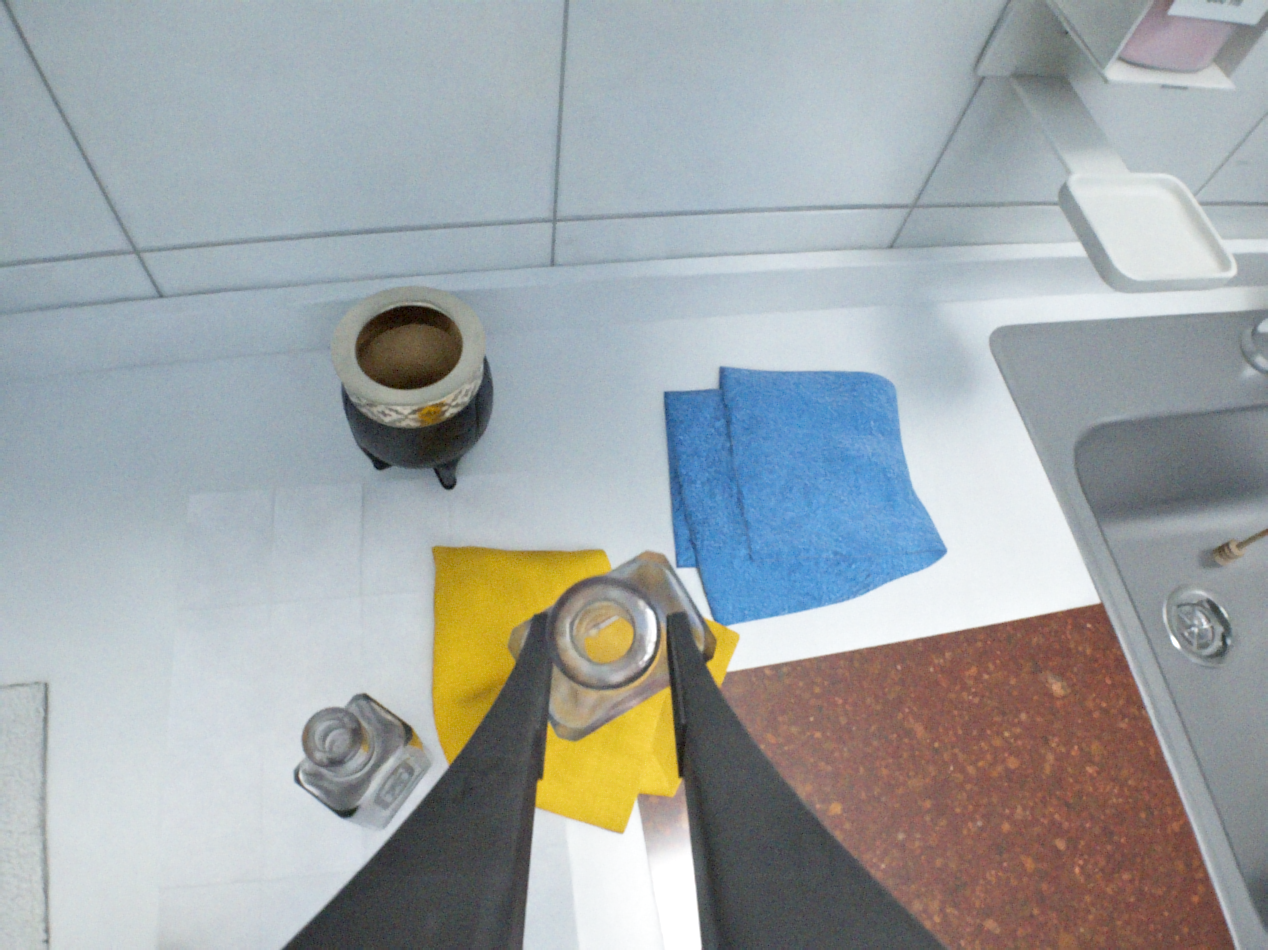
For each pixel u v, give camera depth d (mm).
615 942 400
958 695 484
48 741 406
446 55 388
